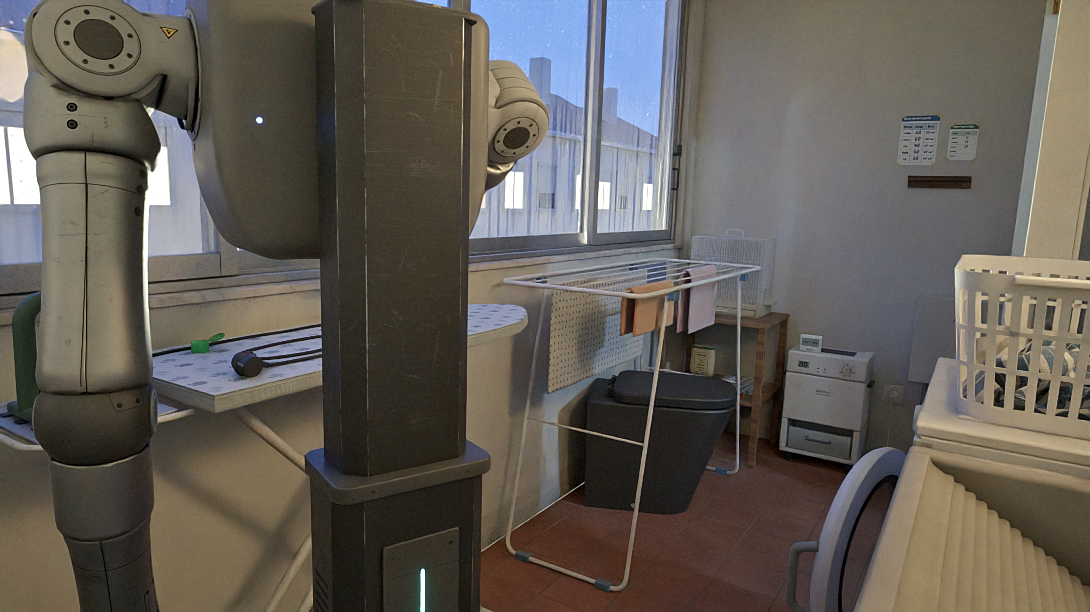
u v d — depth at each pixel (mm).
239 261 1540
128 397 616
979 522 937
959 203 2973
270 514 1585
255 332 1498
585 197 2823
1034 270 1441
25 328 937
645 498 2634
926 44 2967
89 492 615
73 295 597
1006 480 987
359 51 583
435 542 678
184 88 669
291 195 667
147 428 633
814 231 3299
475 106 766
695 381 2738
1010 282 1037
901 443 3210
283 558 1631
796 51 3245
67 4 610
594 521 2570
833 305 3294
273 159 652
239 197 642
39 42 596
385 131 604
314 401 1655
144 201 650
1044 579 889
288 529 1634
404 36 601
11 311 1114
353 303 620
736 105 3421
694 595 2108
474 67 758
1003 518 995
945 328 2943
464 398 707
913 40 2990
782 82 3294
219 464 1461
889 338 3183
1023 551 940
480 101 769
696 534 2496
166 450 1359
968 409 1121
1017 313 1041
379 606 655
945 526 859
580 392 2799
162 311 1321
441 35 620
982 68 2872
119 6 634
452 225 655
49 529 1198
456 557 695
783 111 3308
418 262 641
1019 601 802
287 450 1330
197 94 675
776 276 3419
